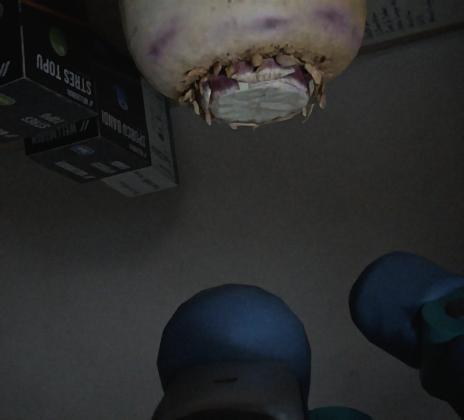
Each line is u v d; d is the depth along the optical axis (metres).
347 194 0.682
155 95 0.693
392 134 0.679
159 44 0.324
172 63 0.326
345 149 0.692
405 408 0.620
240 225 0.712
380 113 0.687
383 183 0.672
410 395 0.621
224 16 0.311
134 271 0.740
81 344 0.742
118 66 0.621
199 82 0.332
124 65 0.631
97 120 0.570
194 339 0.097
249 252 0.703
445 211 0.646
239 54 0.317
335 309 0.662
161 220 0.742
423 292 0.143
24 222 0.796
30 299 0.774
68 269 0.766
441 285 0.143
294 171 0.705
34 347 0.760
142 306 0.729
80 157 0.598
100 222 0.765
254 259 0.700
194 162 0.743
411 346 0.142
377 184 0.674
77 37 0.545
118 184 0.678
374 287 0.150
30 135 0.562
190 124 0.754
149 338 0.719
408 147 0.671
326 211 0.685
